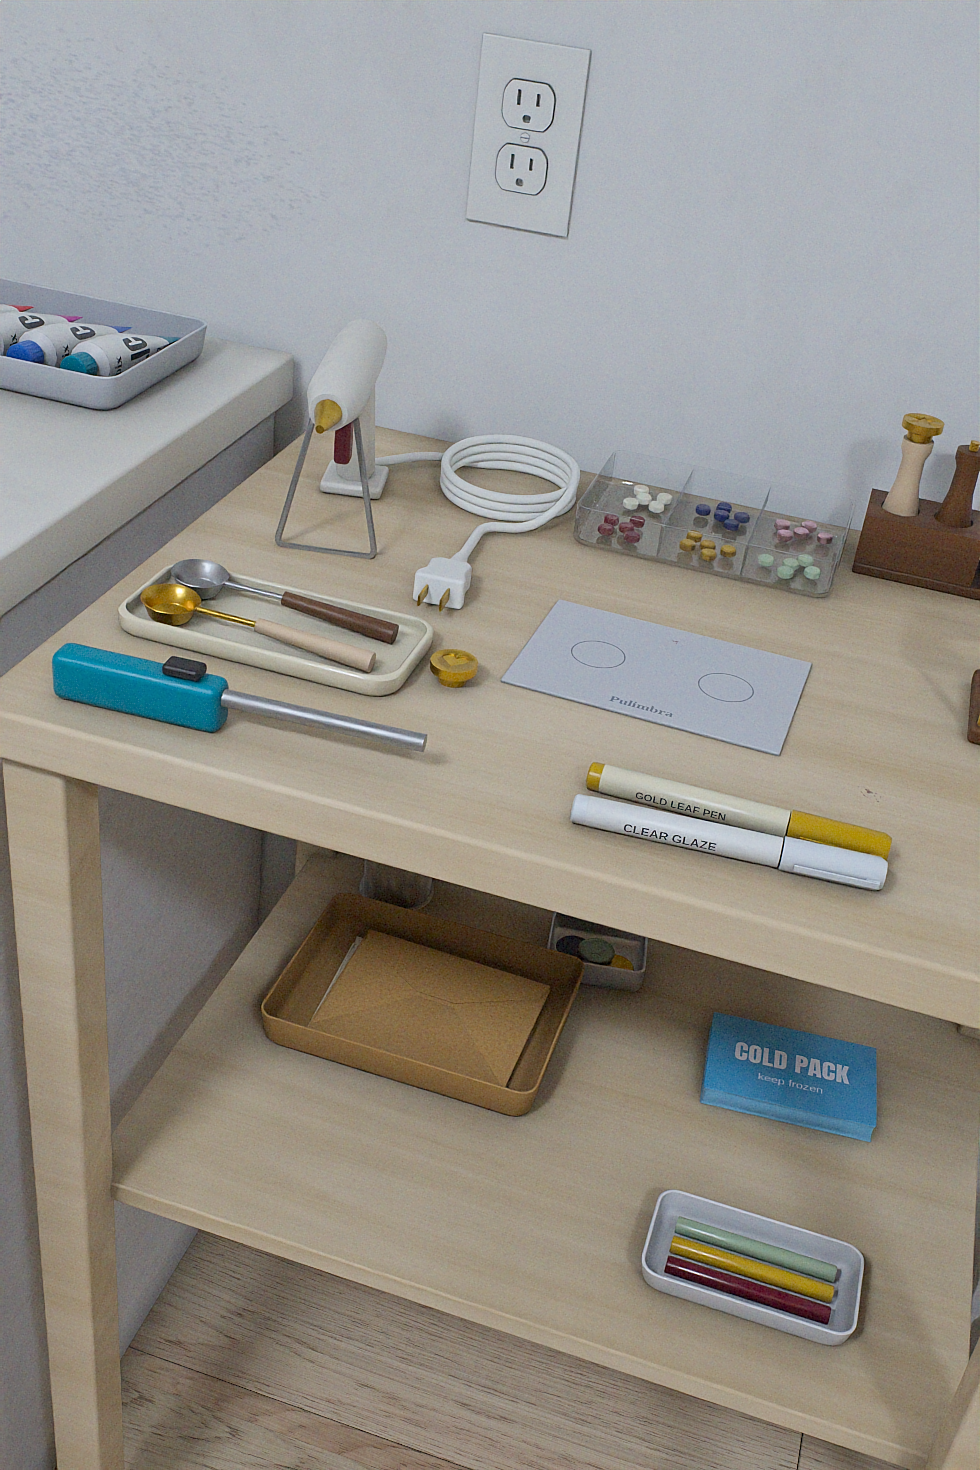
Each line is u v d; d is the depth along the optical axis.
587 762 0.747
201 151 1.048
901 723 0.812
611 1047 1.097
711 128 0.943
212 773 0.710
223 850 1.226
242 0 0.991
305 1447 1.240
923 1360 0.900
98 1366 1.007
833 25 0.895
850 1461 1.280
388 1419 1.268
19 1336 1.072
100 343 0.969
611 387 1.042
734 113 0.935
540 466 1.041
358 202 1.033
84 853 0.797
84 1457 1.057
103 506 0.872
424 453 1.037
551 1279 0.921
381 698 0.778
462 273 1.035
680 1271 0.921
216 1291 1.356
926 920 0.668
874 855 0.682
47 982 0.829
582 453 1.072
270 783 0.704
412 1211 0.954
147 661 0.734
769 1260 0.938
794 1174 1.013
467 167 0.999
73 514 0.841
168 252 1.092
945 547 0.941
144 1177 0.954
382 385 1.092
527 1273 0.923
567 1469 1.247
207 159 1.050
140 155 1.063
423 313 1.057
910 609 0.931
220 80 1.020
